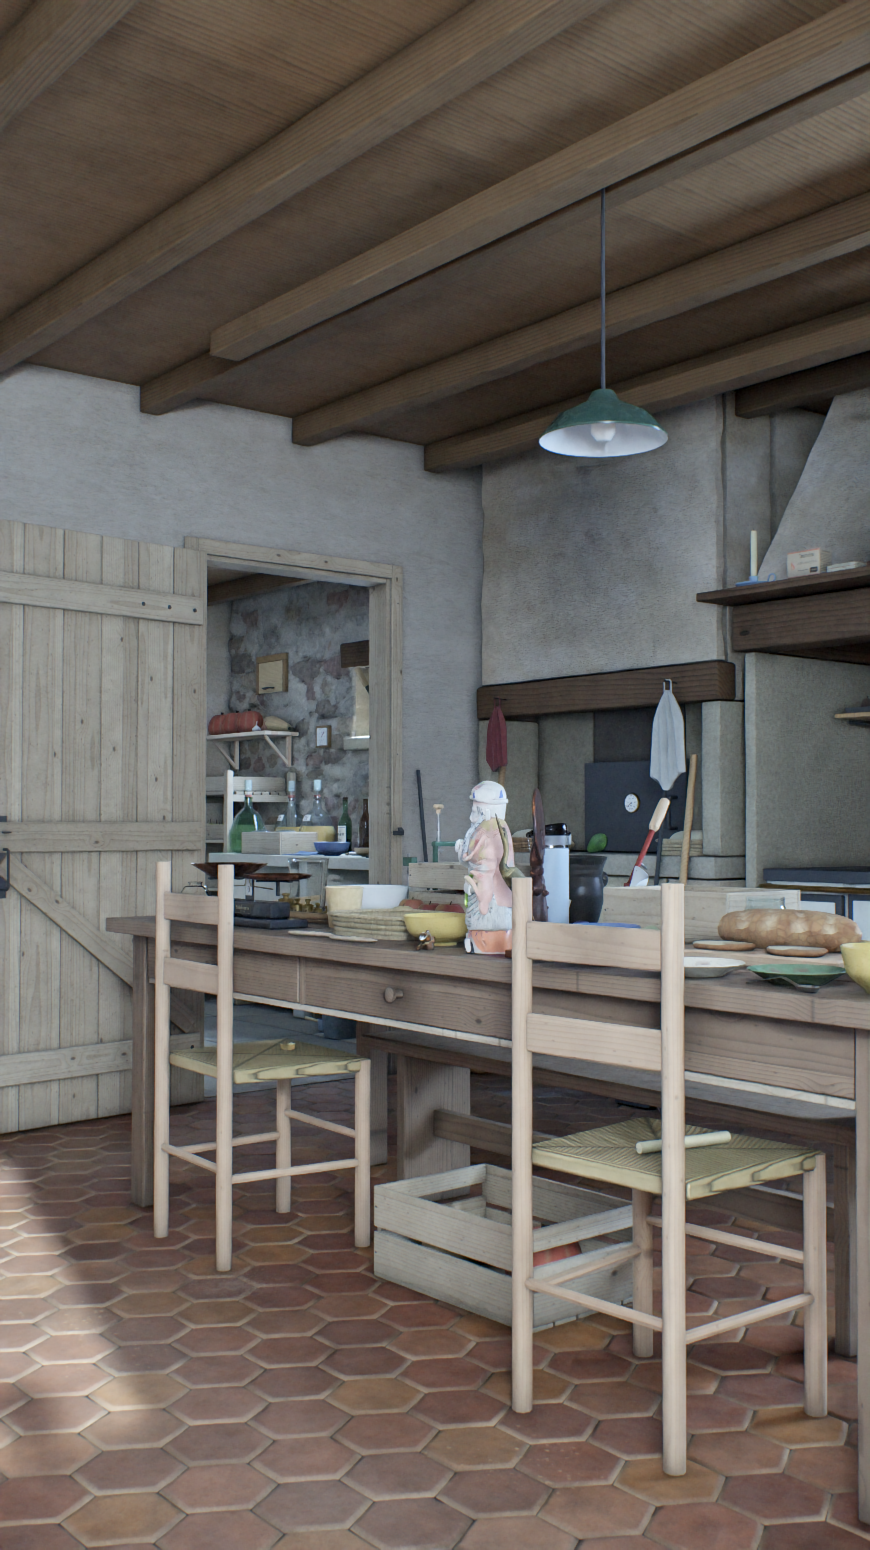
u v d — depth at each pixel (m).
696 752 5.632
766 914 2.697
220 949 3.325
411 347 4.845
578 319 4.445
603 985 2.480
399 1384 2.637
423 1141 3.890
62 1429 2.442
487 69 2.853
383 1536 2.074
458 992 2.861
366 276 3.747
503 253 3.804
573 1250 3.082
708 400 5.268
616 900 3.293
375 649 6.010
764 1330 2.920
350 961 3.057
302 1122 4.952
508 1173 3.424
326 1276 3.267
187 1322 2.970
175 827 5.213
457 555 6.204
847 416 5.073
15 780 4.796
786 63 2.713
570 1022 2.455
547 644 5.897
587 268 4.154
